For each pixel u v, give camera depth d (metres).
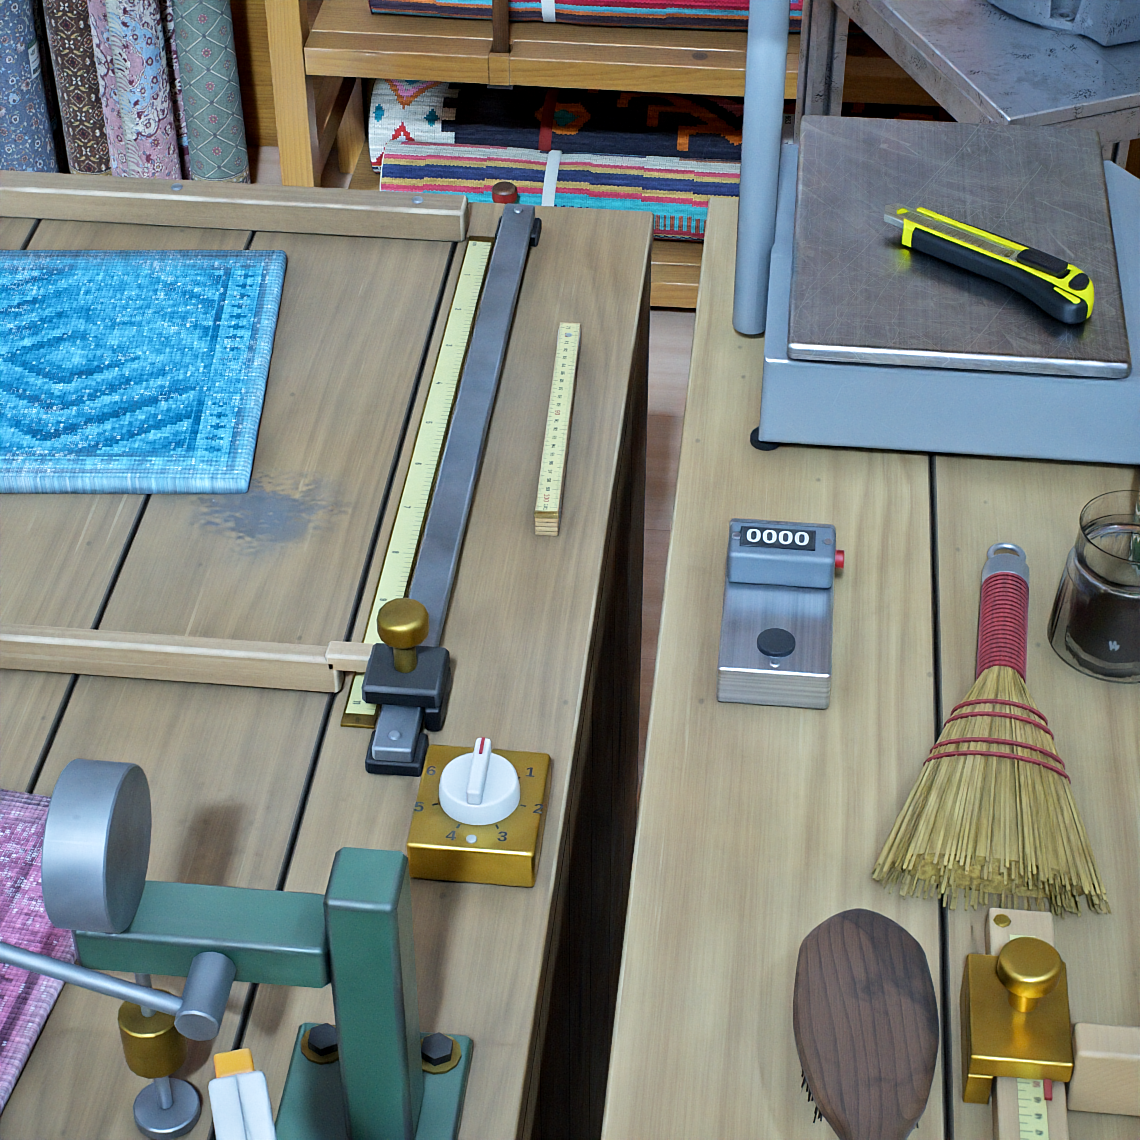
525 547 1.575
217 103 3.291
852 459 1.618
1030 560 1.531
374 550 1.575
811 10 2.570
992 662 1.410
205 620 1.518
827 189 1.697
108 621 1.517
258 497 1.617
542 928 1.311
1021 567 1.485
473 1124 1.208
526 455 1.655
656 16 2.994
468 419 1.648
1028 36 2.329
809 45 2.597
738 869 1.320
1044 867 1.274
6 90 3.244
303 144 3.087
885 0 2.392
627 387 1.723
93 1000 1.272
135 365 1.719
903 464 1.613
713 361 1.711
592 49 2.988
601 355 1.752
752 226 1.656
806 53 2.602
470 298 1.806
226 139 3.331
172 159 3.326
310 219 1.874
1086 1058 1.157
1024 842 1.286
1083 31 2.324
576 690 1.464
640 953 1.272
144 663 1.455
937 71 2.318
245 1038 1.252
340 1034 1.124
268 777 1.405
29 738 1.432
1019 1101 1.166
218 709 1.452
